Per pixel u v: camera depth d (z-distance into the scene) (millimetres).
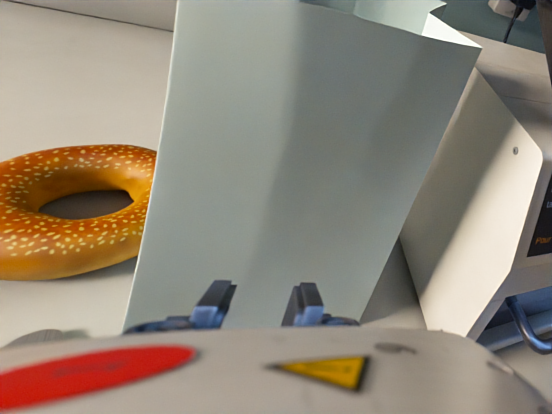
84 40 434
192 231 194
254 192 193
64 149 290
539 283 285
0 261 239
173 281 207
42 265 245
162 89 419
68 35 432
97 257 257
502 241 257
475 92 303
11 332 238
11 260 240
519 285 270
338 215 226
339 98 181
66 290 258
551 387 333
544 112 296
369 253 260
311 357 63
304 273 242
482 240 274
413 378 60
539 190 242
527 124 263
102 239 258
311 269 243
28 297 251
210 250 204
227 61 155
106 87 394
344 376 56
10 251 240
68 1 454
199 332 77
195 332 77
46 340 234
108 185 303
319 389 52
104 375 53
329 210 220
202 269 209
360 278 271
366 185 222
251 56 156
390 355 69
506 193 259
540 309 363
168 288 208
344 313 287
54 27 434
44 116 346
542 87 343
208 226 195
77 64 404
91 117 360
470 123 303
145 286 202
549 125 279
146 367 55
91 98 377
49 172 279
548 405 66
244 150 178
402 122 207
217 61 154
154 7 484
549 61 305
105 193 311
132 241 267
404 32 176
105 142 345
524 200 244
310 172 199
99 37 447
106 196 310
